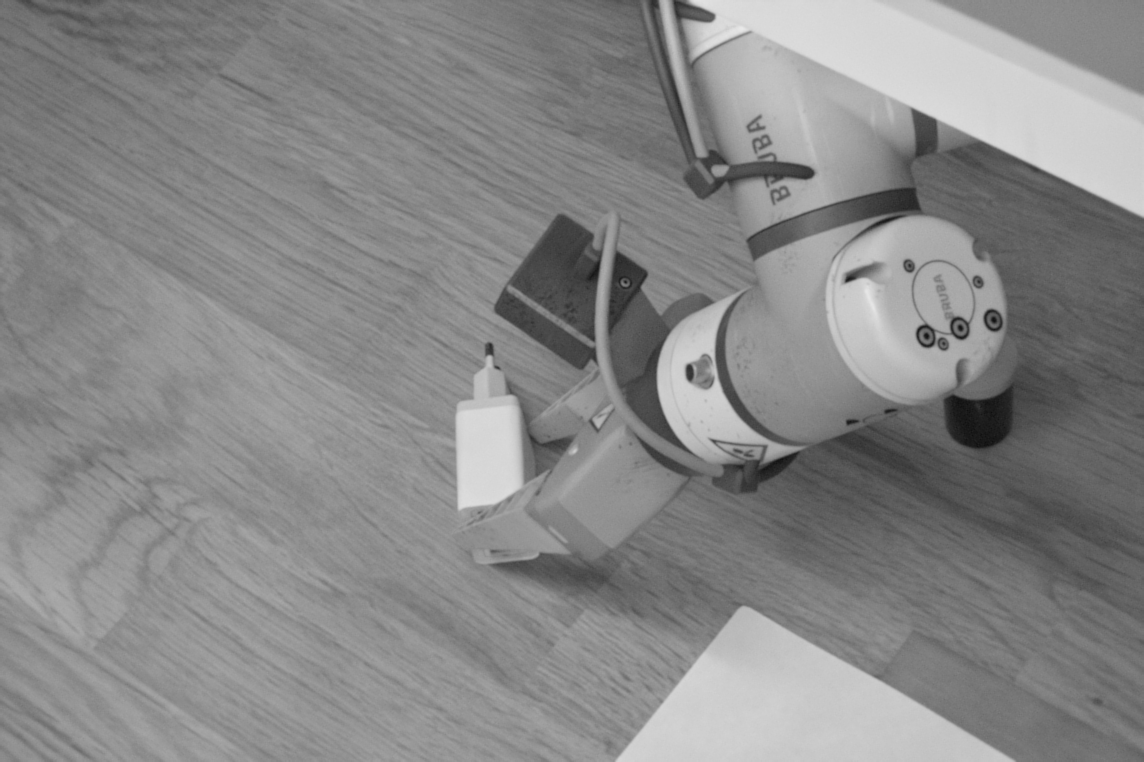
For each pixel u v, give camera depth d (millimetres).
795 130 954
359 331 1309
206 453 1282
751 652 1186
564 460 1087
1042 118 247
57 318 1338
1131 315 1256
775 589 1202
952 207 1303
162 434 1291
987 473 1220
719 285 1296
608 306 1009
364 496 1257
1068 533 1198
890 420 1242
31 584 1255
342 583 1233
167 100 1406
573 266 1054
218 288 1335
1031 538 1199
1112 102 239
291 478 1268
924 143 973
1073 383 1240
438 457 1263
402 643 1212
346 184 1360
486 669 1199
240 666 1216
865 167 954
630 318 1057
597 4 1403
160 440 1289
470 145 1363
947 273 942
